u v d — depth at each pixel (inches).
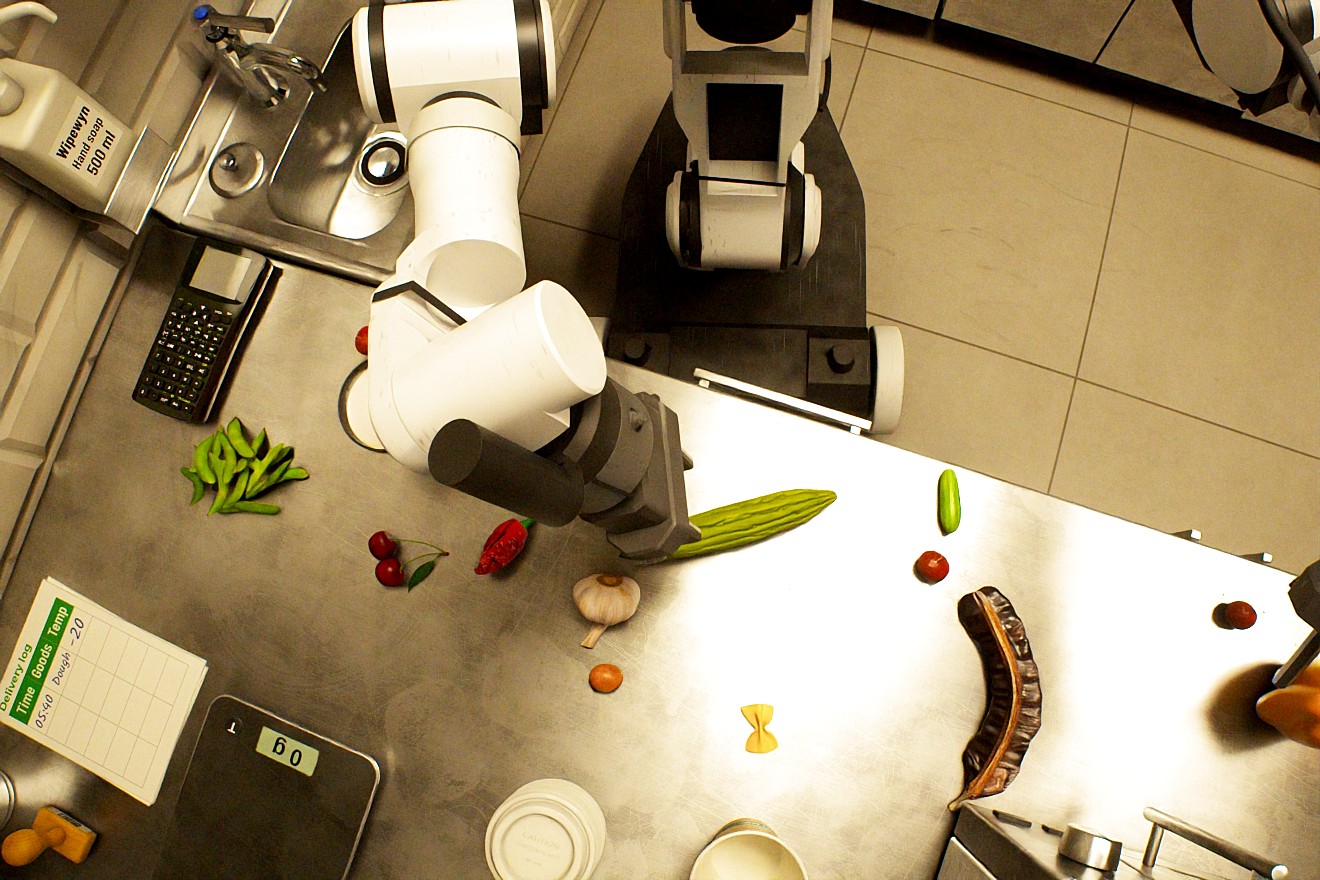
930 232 69.61
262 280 33.29
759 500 29.90
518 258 20.12
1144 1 57.78
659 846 29.16
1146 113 70.41
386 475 32.14
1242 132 69.58
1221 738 28.48
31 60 27.01
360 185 40.91
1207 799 28.14
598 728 30.02
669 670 30.23
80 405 33.56
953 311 68.31
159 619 31.72
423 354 18.19
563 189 72.33
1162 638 29.26
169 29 32.30
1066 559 30.00
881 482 30.93
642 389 32.10
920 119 71.50
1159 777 28.40
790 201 42.71
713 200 41.59
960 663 29.62
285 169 36.74
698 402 31.88
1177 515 64.26
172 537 32.27
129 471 32.89
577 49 74.78
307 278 33.83
